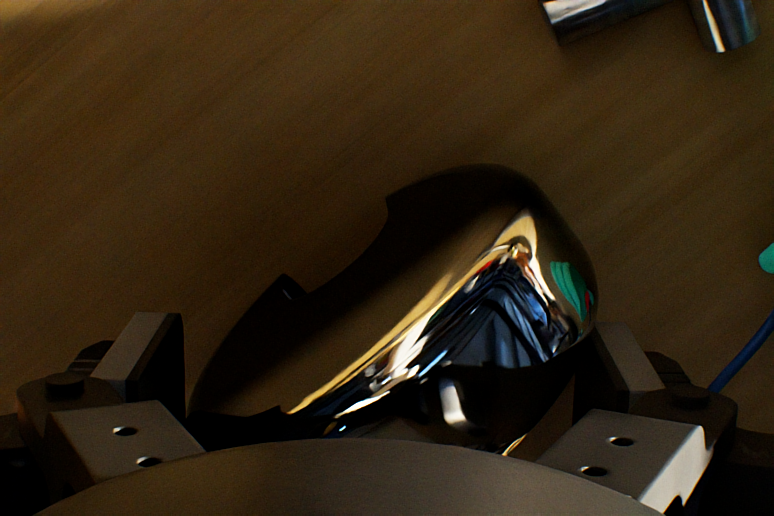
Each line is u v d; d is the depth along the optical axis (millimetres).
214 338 241
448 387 173
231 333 221
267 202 233
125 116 225
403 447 72
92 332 238
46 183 228
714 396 160
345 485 66
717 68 232
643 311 247
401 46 225
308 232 235
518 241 183
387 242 206
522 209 188
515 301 178
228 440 185
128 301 237
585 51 229
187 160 229
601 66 230
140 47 221
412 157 232
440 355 173
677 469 129
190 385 244
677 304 247
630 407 166
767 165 239
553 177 236
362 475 68
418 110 230
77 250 233
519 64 228
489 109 231
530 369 178
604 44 228
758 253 245
